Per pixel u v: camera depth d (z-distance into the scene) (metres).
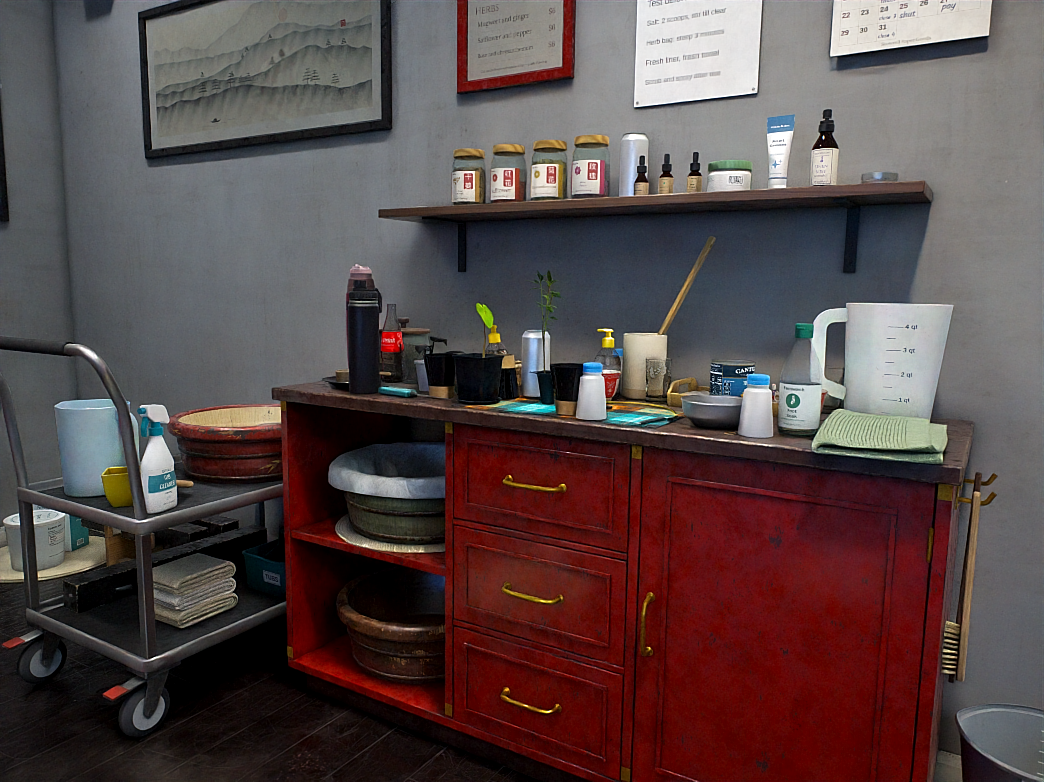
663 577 1.465
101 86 3.047
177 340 2.968
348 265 2.467
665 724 1.500
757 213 1.788
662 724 1.504
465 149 2.027
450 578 1.743
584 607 1.568
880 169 1.645
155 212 2.954
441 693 1.901
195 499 2.023
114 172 3.063
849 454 1.229
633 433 1.448
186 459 2.213
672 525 1.448
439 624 1.899
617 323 2.001
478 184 2.042
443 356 1.768
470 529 1.699
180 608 2.025
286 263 2.613
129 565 2.252
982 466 1.605
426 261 2.303
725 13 1.772
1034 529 1.569
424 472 2.246
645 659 1.508
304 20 2.443
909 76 1.599
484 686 1.725
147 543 1.788
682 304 1.905
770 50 1.735
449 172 2.225
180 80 2.785
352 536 1.955
